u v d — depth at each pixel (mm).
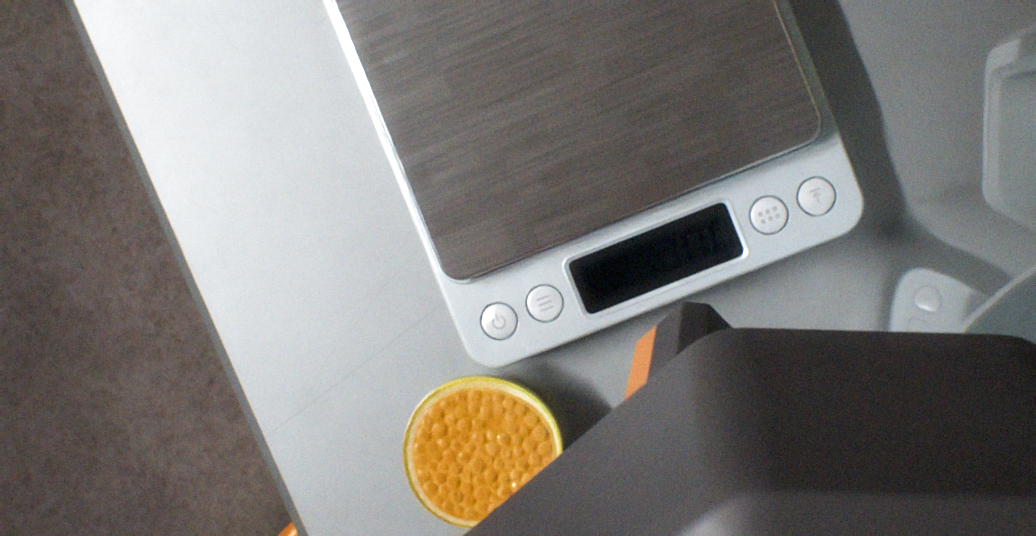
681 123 353
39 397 1306
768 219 359
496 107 357
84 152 1277
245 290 388
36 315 1298
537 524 94
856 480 78
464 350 384
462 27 356
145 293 1286
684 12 350
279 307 388
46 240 1289
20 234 1291
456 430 370
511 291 368
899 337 95
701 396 90
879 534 75
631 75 353
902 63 365
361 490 391
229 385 1287
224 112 383
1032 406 86
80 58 1268
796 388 88
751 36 349
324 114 381
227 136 384
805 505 76
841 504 76
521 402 368
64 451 1310
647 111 353
